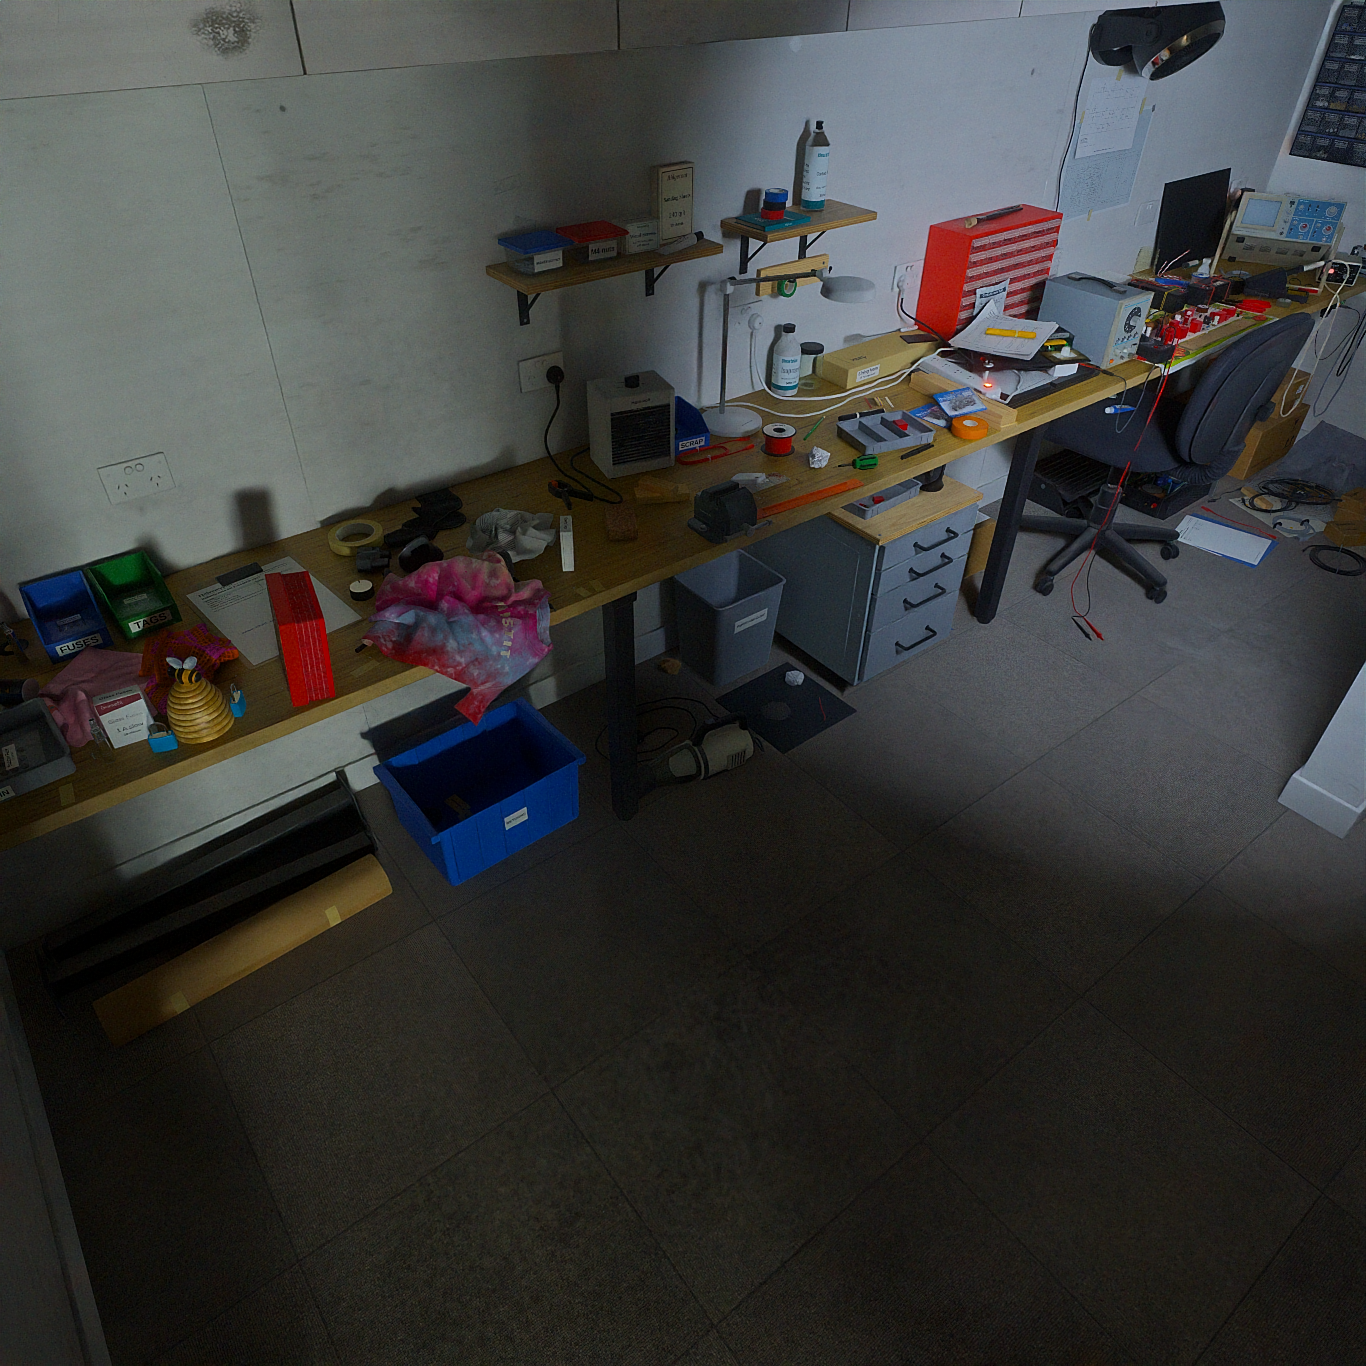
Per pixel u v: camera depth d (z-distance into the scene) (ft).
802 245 8.129
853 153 7.984
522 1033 6.425
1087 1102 6.080
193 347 5.679
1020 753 8.574
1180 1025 6.502
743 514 6.455
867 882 7.434
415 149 5.876
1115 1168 5.764
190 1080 6.155
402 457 6.871
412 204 6.030
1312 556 11.138
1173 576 10.851
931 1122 5.974
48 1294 4.663
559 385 7.266
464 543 6.588
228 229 5.480
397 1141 5.862
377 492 6.891
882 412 8.245
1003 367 8.609
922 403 8.481
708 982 6.738
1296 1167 5.775
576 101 6.336
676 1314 5.154
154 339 5.533
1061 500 12.218
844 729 8.808
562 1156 5.798
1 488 5.442
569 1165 5.757
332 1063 6.251
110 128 4.926
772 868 7.536
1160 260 11.418
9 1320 4.059
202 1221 5.500
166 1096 6.072
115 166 5.018
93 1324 4.967
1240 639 9.928
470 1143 5.855
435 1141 5.863
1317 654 9.737
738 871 7.511
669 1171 5.733
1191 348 9.491
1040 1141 5.887
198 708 4.933
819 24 6.115
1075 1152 5.836
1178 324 9.840
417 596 5.895
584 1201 5.598
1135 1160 5.801
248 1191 5.630
